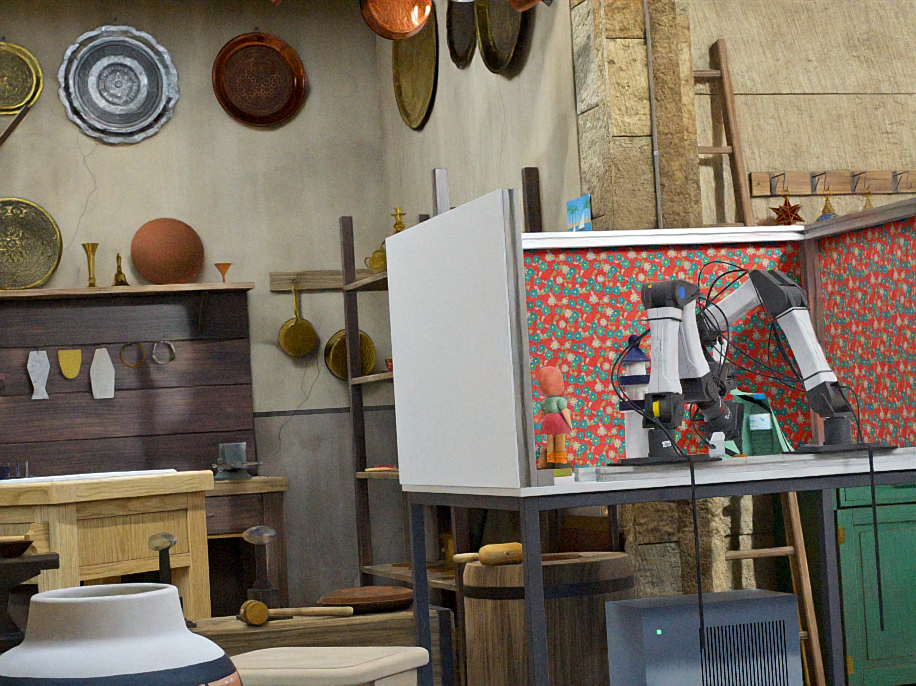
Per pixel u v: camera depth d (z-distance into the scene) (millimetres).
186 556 6045
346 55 8142
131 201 7831
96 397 7690
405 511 8057
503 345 4161
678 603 4797
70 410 7686
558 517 6202
